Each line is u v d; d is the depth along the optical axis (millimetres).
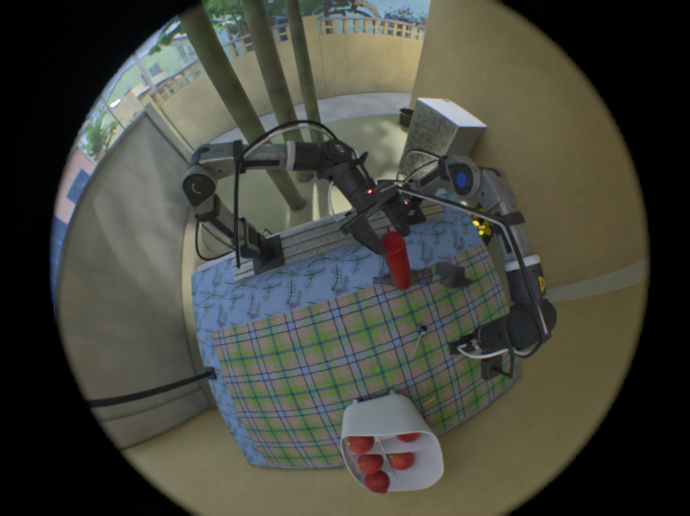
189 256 1447
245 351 506
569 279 696
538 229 988
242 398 443
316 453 373
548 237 889
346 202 1561
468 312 532
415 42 1316
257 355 503
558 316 555
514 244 127
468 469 171
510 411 301
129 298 612
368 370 489
